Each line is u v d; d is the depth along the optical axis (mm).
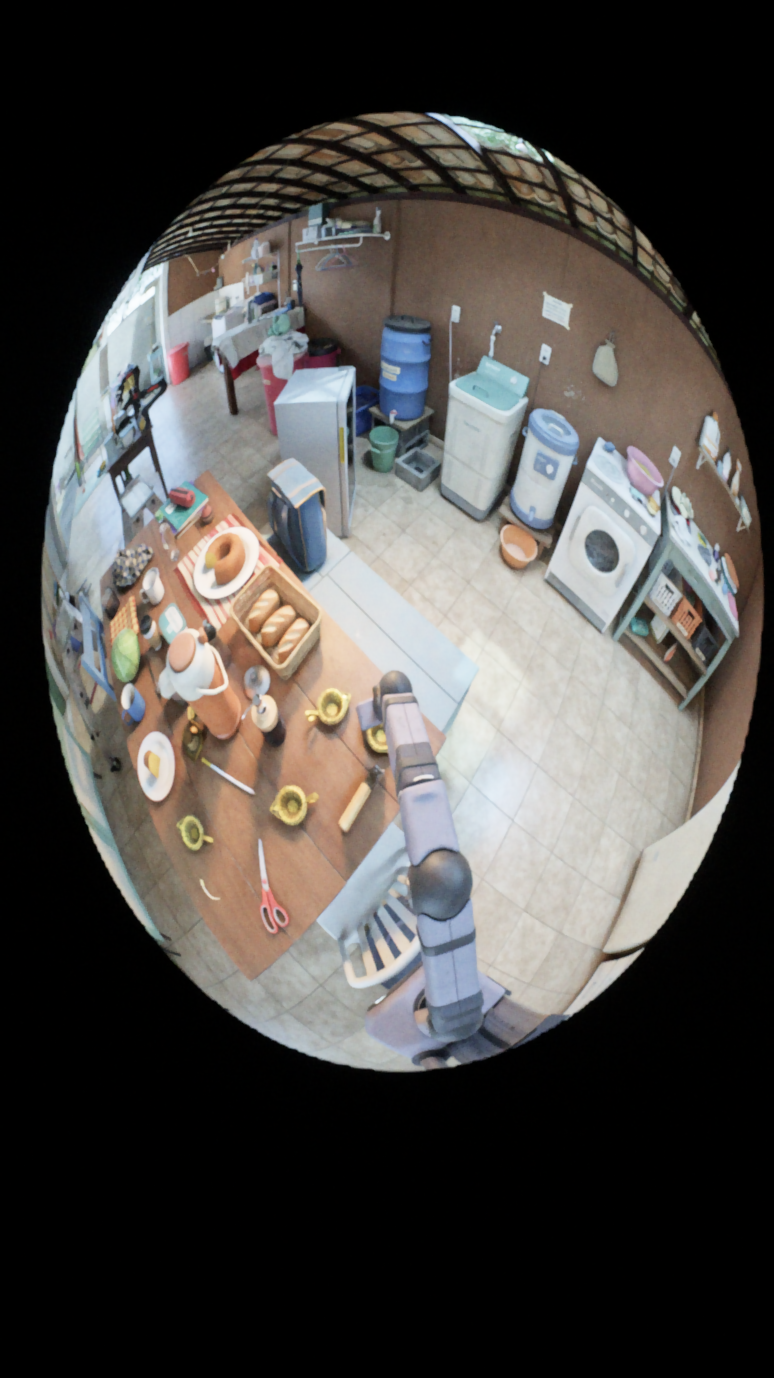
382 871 906
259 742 777
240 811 667
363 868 909
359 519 2432
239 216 2172
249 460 2816
